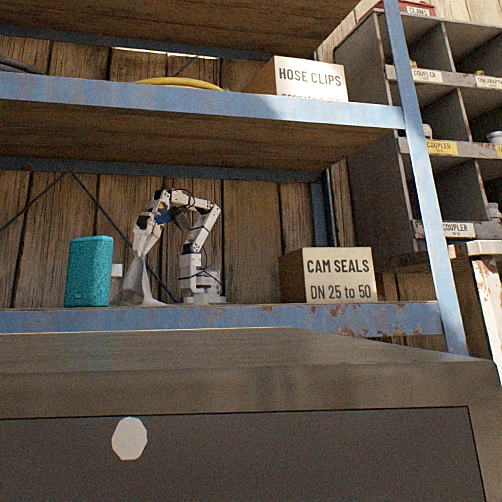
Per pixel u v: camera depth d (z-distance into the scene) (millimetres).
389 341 1482
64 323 847
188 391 109
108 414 107
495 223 1441
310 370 111
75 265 978
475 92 1678
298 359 126
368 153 1621
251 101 1122
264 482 102
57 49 1666
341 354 138
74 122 1213
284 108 1137
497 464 103
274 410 107
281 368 111
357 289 1167
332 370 111
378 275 1560
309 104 1159
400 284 1629
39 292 1354
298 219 1633
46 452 104
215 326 906
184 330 435
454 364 111
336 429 106
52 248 1408
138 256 1202
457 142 1528
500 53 1813
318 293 1149
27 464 103
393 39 1304
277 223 1608
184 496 101
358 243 1624
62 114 1164
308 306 964
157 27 1660
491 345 1088
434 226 1103
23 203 1438
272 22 1648
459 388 109
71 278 971
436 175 1687
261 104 1126
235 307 929
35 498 101
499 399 108
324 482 102
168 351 168
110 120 1206
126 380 110
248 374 110
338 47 1898
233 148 1430
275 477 102
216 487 102
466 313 1645
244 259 1533
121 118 1196
